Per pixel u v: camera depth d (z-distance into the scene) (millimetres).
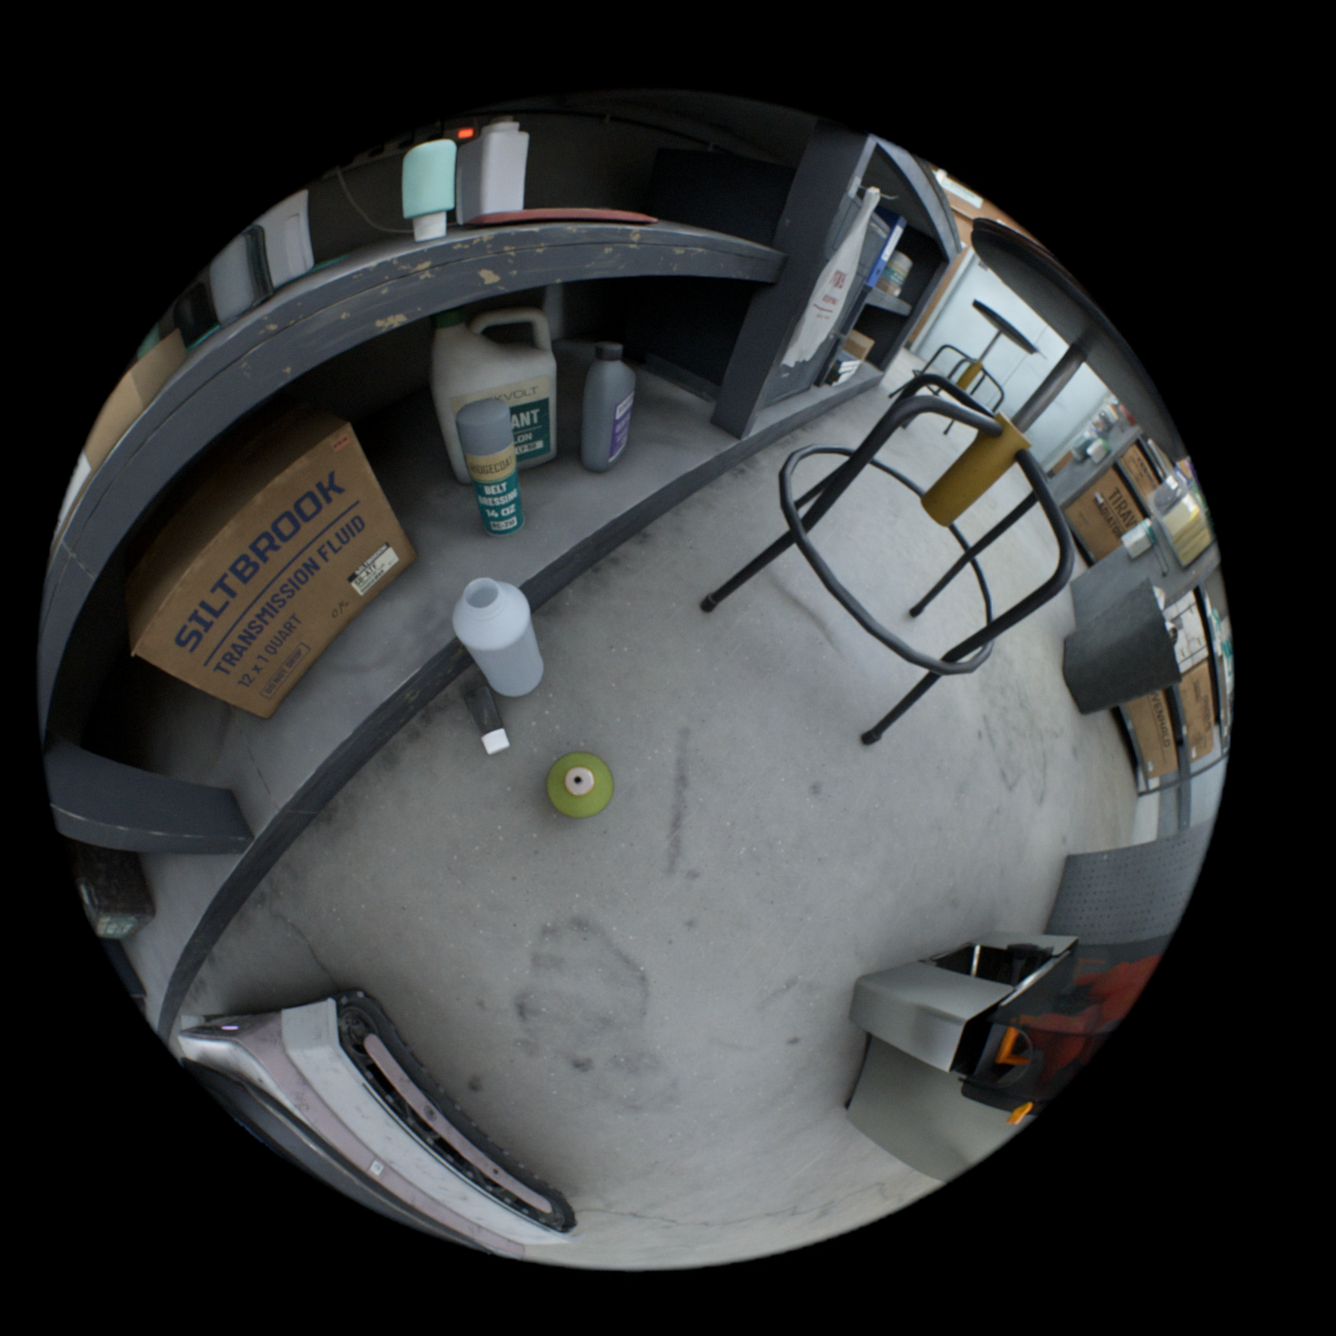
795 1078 359
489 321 333
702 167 254
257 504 223
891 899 491
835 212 209
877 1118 242
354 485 317
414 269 128
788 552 719
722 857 491
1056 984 208
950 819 558
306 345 120
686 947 438
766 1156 278
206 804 256
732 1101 339
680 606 628
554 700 540
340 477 294
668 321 646
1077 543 1483
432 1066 310
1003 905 500
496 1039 350
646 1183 244
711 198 324
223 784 321
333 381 472
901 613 718
